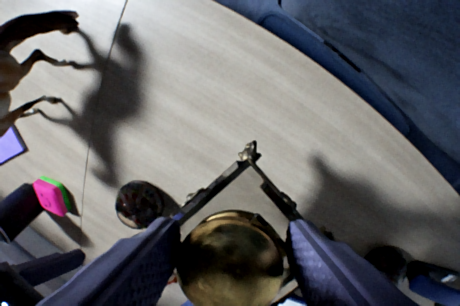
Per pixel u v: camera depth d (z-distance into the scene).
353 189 0.247
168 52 0.211
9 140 0.324
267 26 0.423
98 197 0.349
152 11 0.192
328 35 0.272
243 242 0.090
